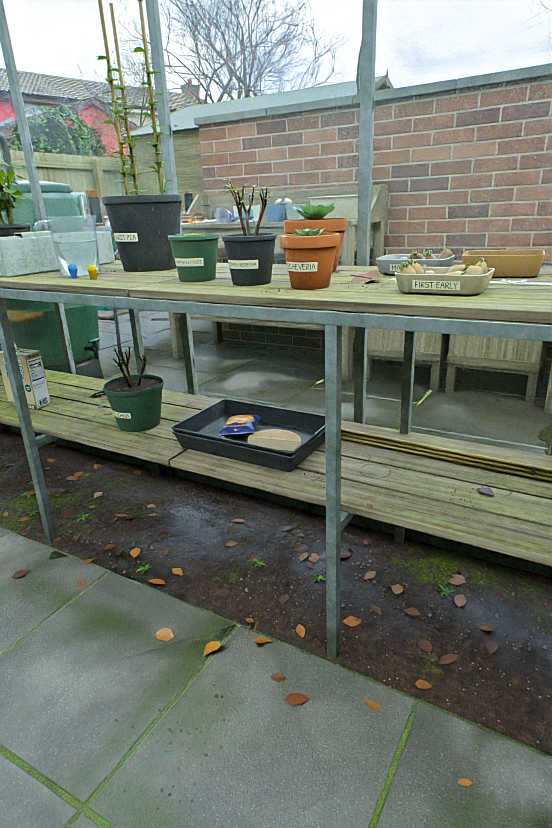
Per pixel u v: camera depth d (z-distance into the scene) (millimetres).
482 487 1171
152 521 1760
